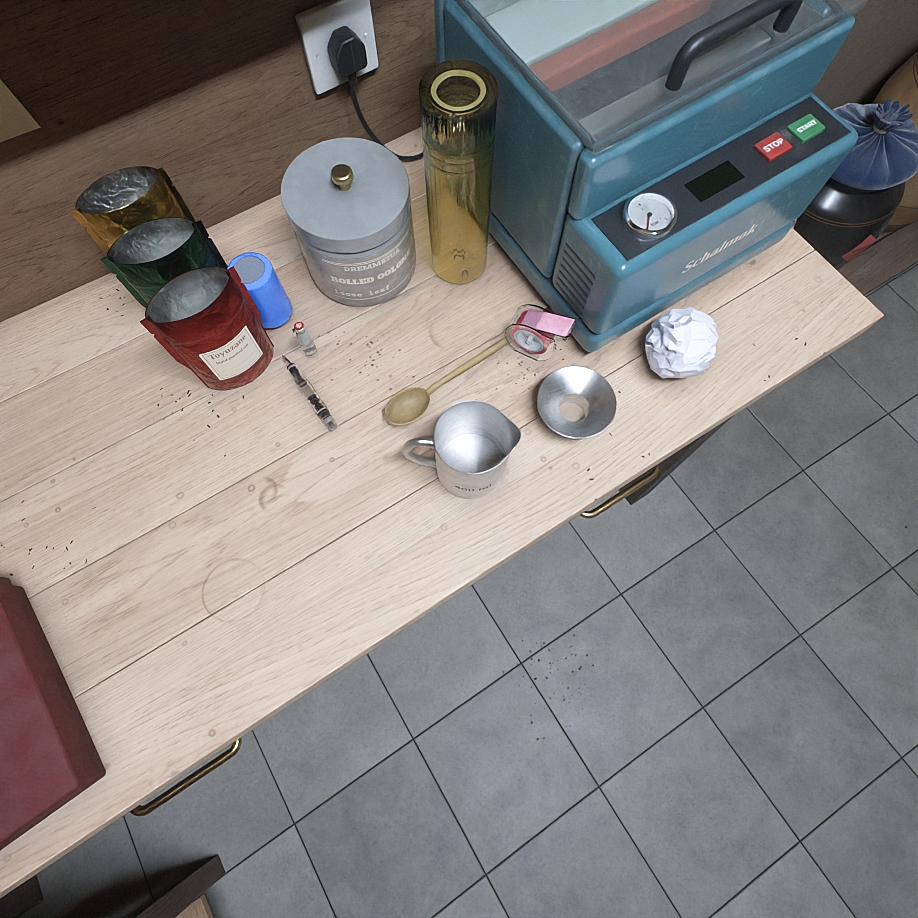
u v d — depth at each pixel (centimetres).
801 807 130.9
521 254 72.4
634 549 150.1
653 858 127.7
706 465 157.6
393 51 73.9
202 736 58.7
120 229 64.3
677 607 145.2
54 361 73.0
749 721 136.6
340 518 66.1
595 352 73.1
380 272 70.0
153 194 63.6
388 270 70.6
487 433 67.6
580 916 124.4
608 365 72.5
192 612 62.7
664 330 66.7
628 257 56.7
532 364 72.6
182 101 65.1
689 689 139.1
